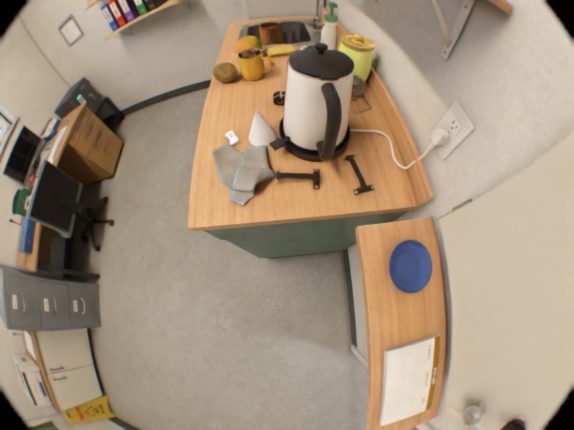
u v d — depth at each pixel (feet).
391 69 1.417
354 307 3.514
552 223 0.217
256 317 3.847
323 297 3.923
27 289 1.526
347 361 3.444
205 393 3.245
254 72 1.769
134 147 5.489
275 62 2.001
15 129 1.545
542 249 0.255
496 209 0.480
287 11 2.540
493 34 0.314
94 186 5.154
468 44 0.518
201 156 1.600
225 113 1.746
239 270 4.168
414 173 1.352
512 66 0.316
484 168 0.728
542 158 0.235
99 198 4.972
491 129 0.613
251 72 1.762
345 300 3.876
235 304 3.944
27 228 1.855
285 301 3.933
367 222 1.799
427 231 1.252
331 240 2.581
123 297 3.986
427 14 0.675
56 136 2.882
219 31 4.106
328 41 1.796
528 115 0.346
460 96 0.766
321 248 3.281
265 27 2.449
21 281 1.398
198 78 5.645
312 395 3.217
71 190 3.050
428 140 1.206
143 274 4.180
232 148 1.565
